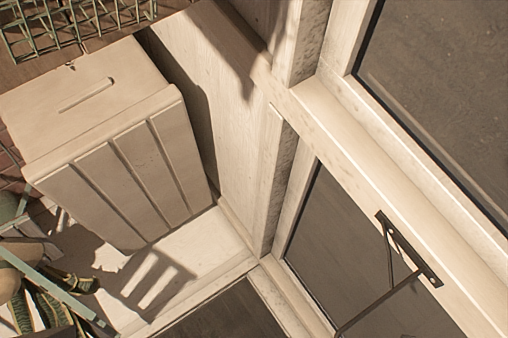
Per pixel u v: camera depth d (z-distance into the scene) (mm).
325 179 1007
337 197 1004
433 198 611
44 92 1123
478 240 573
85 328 1664
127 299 1816
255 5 698
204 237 1932
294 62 641
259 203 1265
